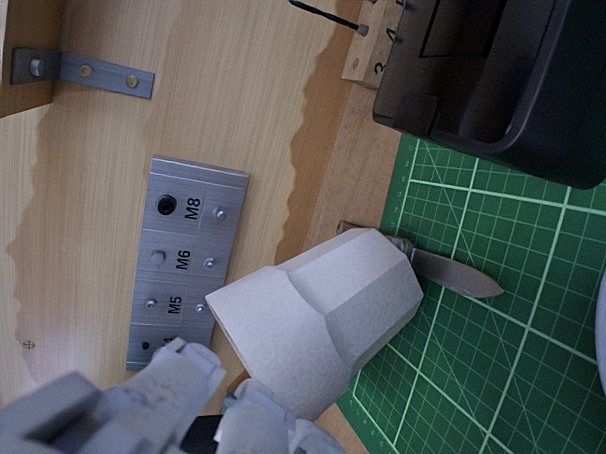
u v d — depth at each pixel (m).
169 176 0.285
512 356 0.138
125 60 0.256
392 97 0.150
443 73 0.120
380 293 0.166
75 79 0.248
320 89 0.308
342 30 0.293
